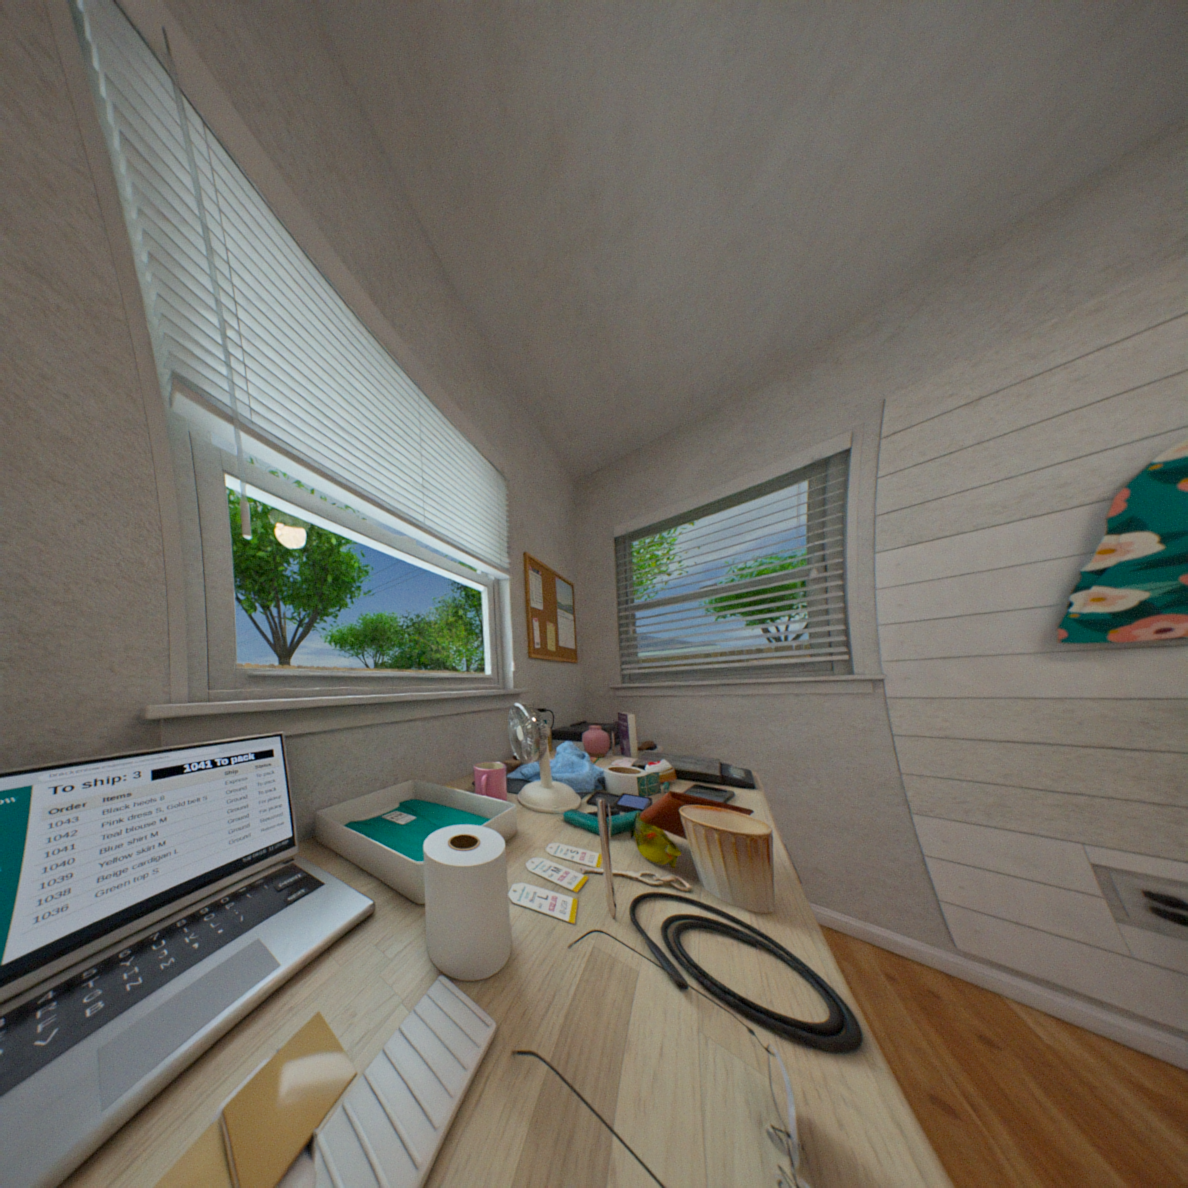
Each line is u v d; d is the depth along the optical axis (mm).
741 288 1298
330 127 845
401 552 986
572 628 1938
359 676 814
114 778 436
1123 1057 1207
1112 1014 1242
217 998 316
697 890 453
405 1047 268
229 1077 275
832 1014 312
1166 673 1171
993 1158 938
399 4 846
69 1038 313
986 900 1302
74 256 513
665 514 1777
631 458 1923
